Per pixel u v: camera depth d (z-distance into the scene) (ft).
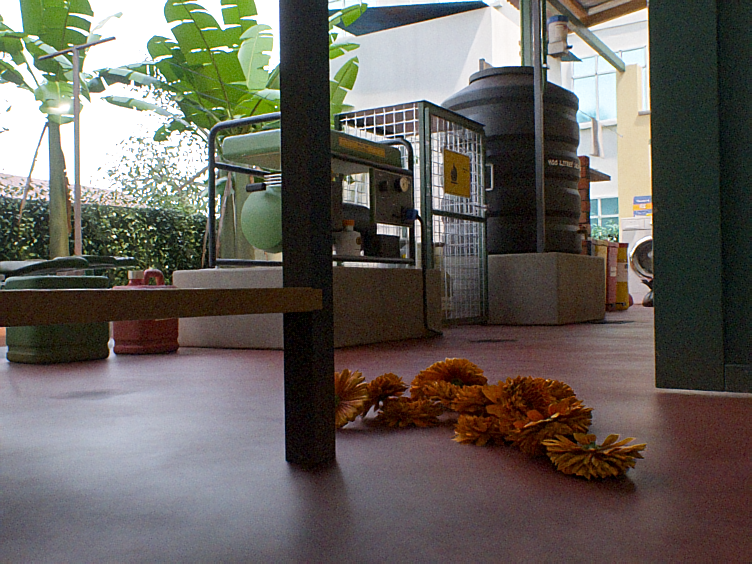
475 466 2.583
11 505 2.194
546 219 12.723
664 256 4.260
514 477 2.424
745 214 4.065
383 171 9.122
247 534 1.896
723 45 4.128
